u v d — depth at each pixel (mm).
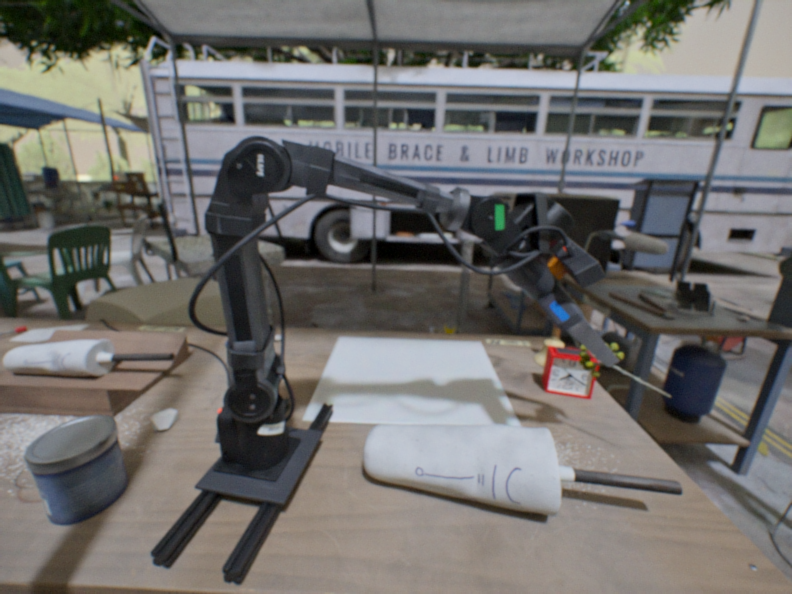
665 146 4558
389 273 4719
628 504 458
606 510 448
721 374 1448
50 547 383
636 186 4710
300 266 4955
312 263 5163
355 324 2963
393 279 4424
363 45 3241
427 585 358
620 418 632
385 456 448
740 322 1346
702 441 1440
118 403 600
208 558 376
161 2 2861
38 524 407
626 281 1921
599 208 2278
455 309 3405
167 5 2876
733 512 1312
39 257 4995
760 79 4524
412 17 2897
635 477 420
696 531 424
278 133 4598
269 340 429
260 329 409
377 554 386
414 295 3803
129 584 350
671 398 1560
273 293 3719
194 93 25909
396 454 446
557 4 2690
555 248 473
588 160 4625
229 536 400
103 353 680
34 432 550
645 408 1643
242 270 380
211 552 383
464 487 420
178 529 386
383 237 4924
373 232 3682
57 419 583
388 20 2969
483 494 418
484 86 4393
